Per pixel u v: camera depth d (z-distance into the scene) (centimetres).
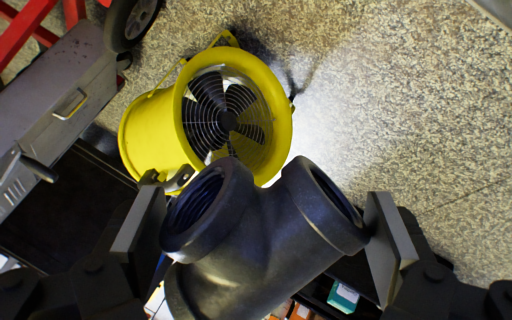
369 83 112.6
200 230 12.2
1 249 184.5
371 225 14.4
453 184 128.5
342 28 102.8
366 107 120.2
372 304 186.2
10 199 120.3
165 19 131.5
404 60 101.6
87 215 202.1
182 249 12.5
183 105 108.1
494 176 117.7
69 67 116.5
